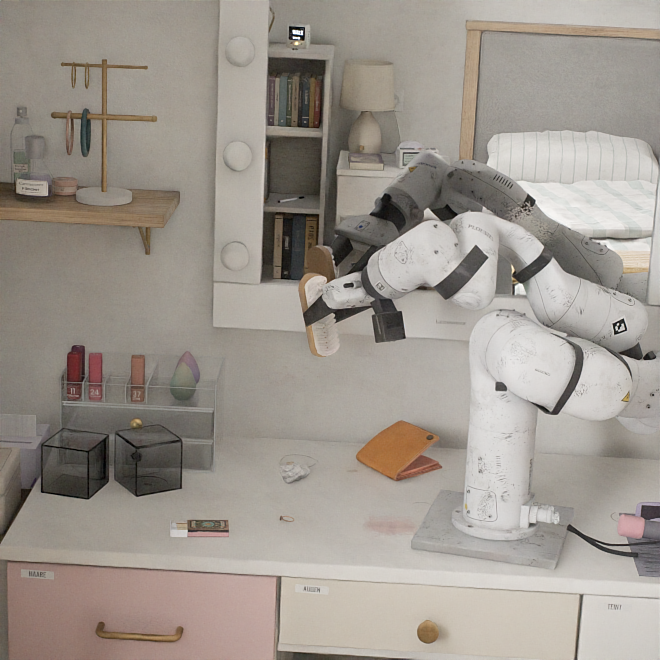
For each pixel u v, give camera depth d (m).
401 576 2.295
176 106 2.638
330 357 2.743
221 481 2.571
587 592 2.289
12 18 2.611
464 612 2.314
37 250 2.715
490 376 2.333
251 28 2.553
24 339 2.759
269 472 2.615
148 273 2.717
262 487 2.554
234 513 2.453
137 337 2.749
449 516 2.440
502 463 2.346
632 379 2.377
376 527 2.424
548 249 2.448
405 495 2.548
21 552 2.311
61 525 2.385
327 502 2.508
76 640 2.354
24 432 2.696
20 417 2.687
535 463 2.702
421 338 2.727
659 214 2.605
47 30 2.613
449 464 2.681
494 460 2.347
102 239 2.705
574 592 2.290
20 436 2.698
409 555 2.336
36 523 2.388
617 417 2.521
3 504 2.480
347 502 2.511
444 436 2.773
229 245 2.607
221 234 2.647
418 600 2.313
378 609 2.319
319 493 2.541
